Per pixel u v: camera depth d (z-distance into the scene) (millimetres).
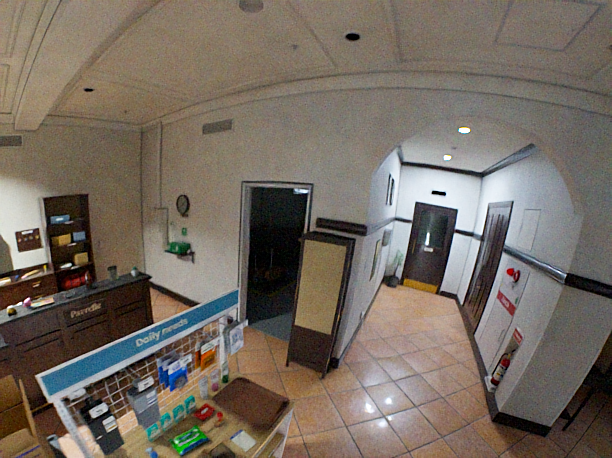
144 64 1725
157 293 4634
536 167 1777
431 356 2969
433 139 2892
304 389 2485
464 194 4366
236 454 918
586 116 801
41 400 1697
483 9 622
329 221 2457
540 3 407
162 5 971
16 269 2750
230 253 3373
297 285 2484
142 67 1776
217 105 2839
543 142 1103
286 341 3362
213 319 1129
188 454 895
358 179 2173
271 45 1500
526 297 1829
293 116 2352
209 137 3078
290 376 2683
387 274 5979
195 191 3477
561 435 1322
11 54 1037
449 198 4603
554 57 646
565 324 1249
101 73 1724
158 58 1651
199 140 3192
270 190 7389
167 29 1247
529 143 1789
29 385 1592
